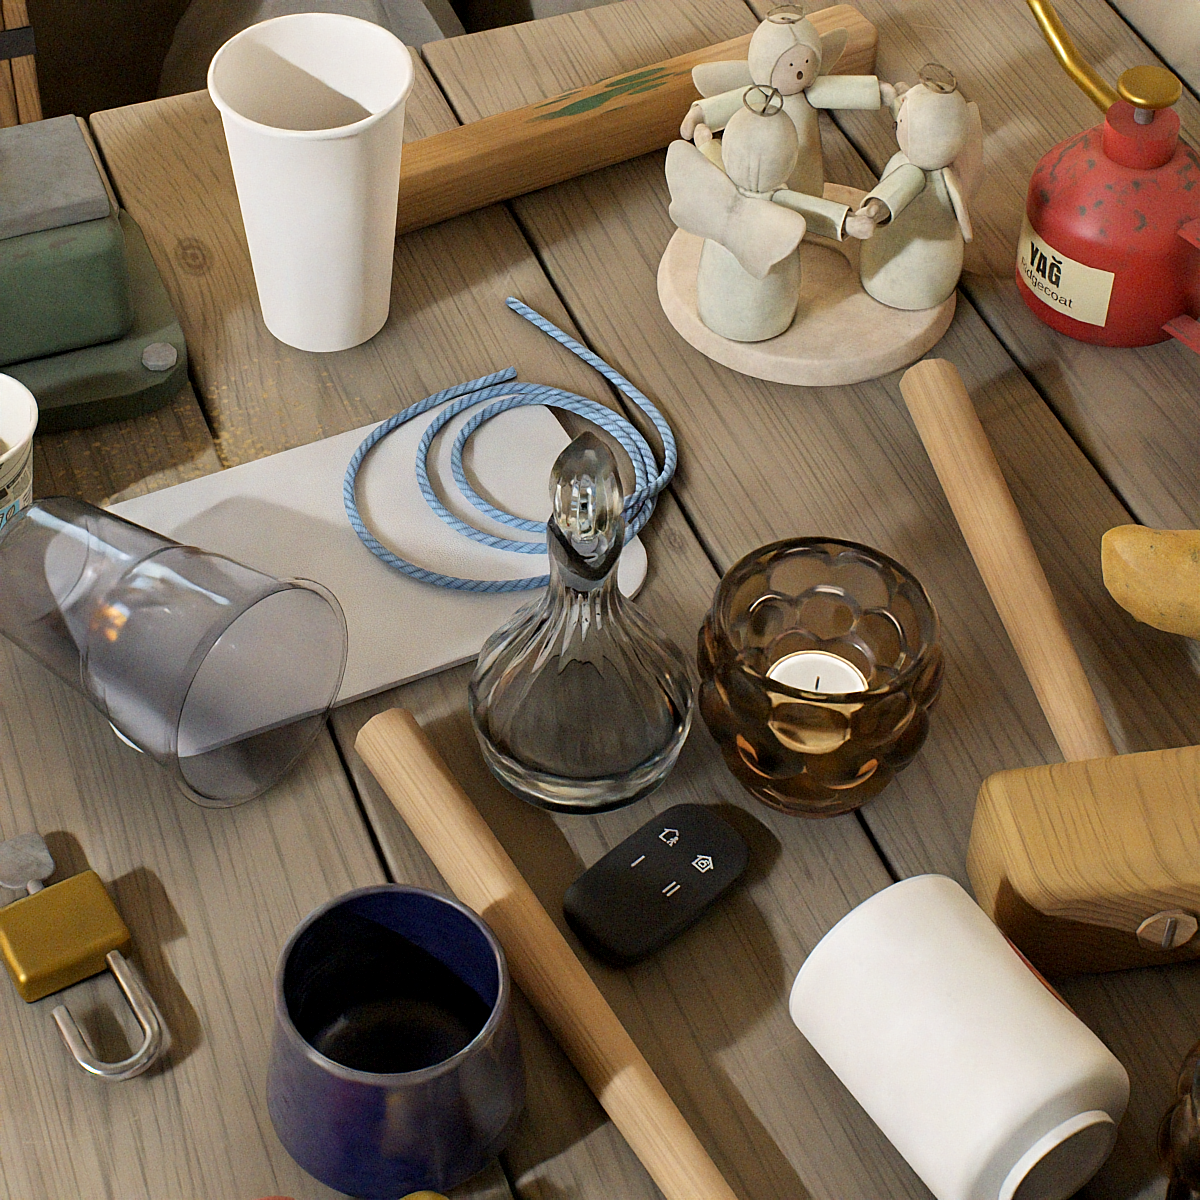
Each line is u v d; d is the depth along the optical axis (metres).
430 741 1.069
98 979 0.989
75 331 1.208
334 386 1.226
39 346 1.207
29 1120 0.946
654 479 1.170
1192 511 1.157
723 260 1.201
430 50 1.422
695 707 1.080
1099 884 0.944
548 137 1.310
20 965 0.974
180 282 1.283
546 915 0.981
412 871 1.022
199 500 1.167
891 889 0.921
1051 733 1.067
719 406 1.212
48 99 2.610
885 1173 0.924
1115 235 1.197
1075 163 1.213
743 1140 0.934
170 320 1.238
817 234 1.183
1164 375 1.221
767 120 1.163
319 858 1.028
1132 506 1.161
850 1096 0.947
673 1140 0.909
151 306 1.246
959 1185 0.871
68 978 0.981
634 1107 0.920
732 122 1.170
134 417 1.212
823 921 1.002
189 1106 0.949
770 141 1.161
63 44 2.575
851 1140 0.934
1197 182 1.205
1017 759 1.058
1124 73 1.192
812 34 1.223
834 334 1.229
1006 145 1.350
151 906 1.013
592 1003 0.949
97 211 1.182
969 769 1.054
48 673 1.101
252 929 1.004
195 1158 0.934
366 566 1.136
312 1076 0.881
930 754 1.060
